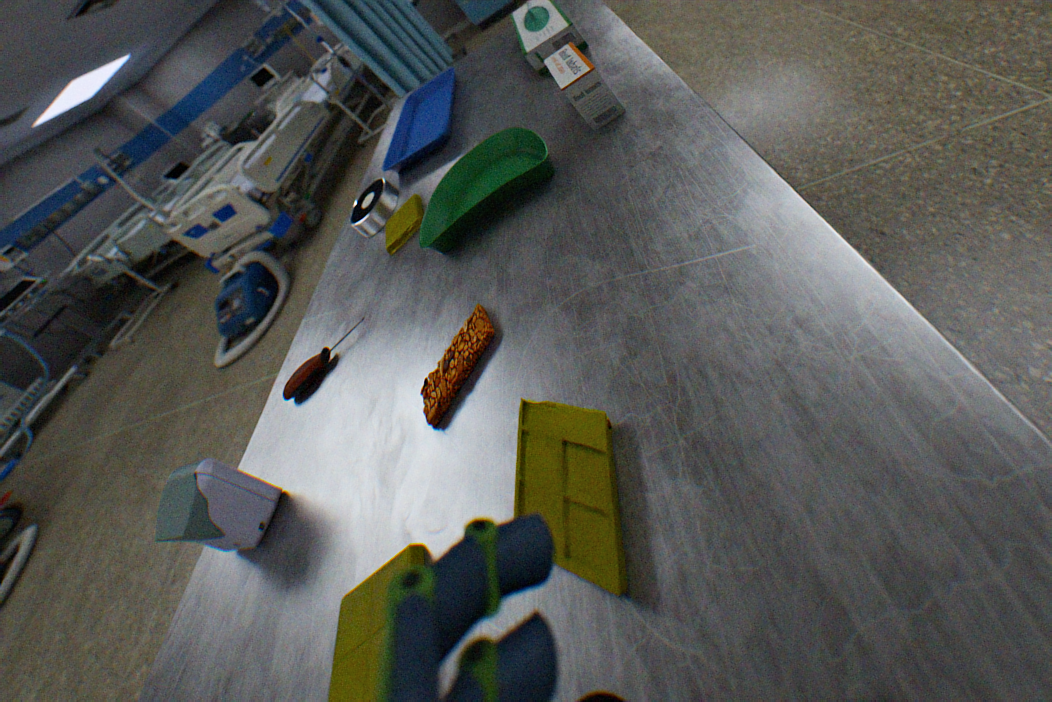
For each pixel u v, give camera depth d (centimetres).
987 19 90.9
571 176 42.4
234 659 26.8
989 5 93.0
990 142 73.7
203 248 233.4
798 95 106.5
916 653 13.5
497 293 36.6
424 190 60.5
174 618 31.9
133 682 97.5
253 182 216.8
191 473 31.3
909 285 66.1
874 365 19.0
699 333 24.4
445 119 70.3
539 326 31.4
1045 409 50.2
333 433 36.1
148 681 29.3
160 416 189.6
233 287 199.2
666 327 25.8
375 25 200.7
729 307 24.4
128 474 168.9
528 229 40.4
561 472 22.4
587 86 43.3
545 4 76.3
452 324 37.1
